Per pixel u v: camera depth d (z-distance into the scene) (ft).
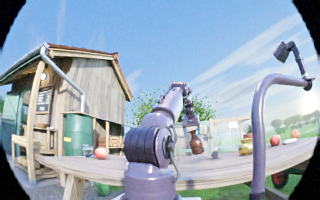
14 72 6.814
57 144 7.064
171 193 0.742
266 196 2.162
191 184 1.323
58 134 7.233
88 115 7.474
